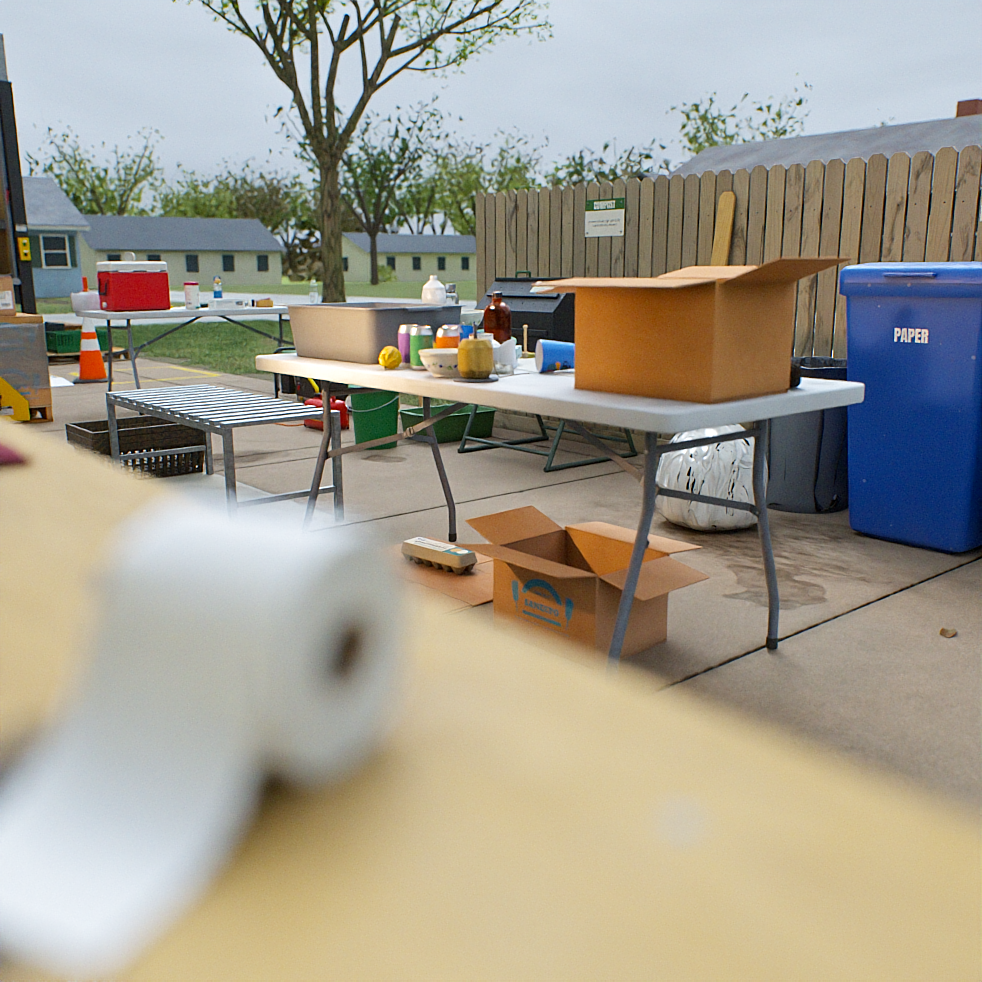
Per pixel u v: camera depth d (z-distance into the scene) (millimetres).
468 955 206
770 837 248
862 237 4343
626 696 330
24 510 593
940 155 4032
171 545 280
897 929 213
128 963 204
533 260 5990
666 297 2105
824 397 2298
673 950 207
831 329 4525
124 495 632
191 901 224
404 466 5212
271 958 206
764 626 2856
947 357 3369
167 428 4901
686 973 201
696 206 5004
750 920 217
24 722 313
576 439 5916
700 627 2851
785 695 2394
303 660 262
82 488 653
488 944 209
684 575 2570
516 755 291
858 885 229
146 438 4841
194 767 251
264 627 253
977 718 2266
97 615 278
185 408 4071
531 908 221
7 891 227
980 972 200
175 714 259
